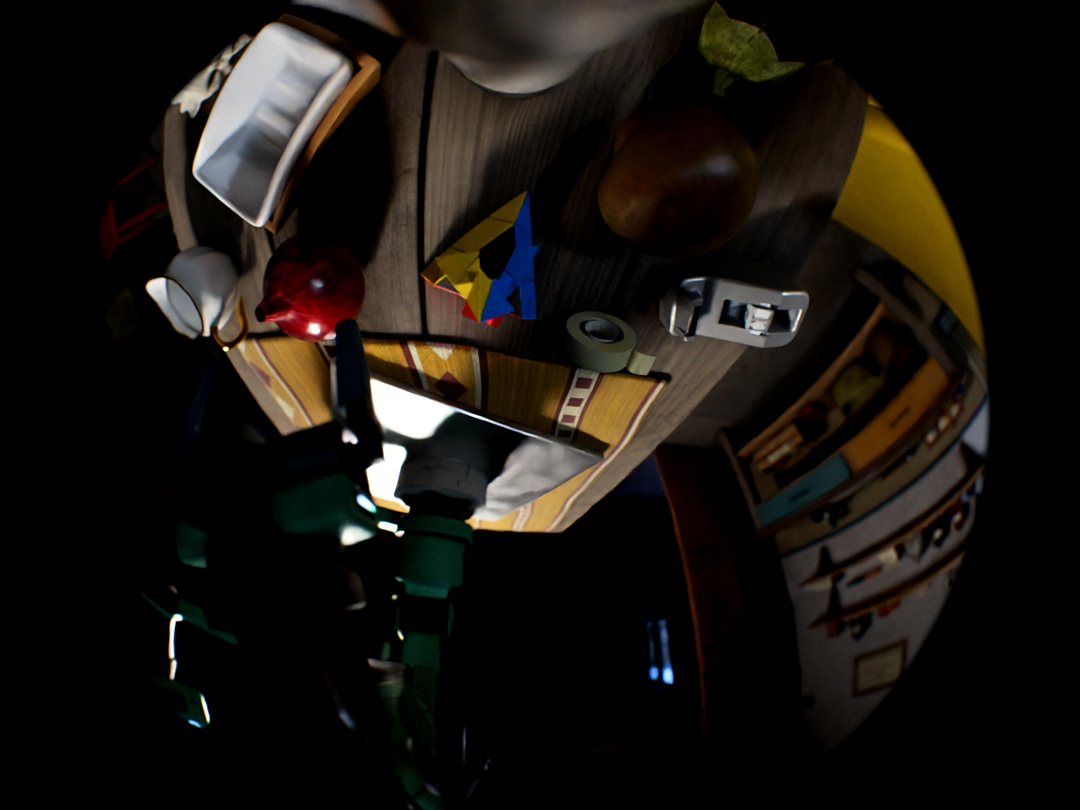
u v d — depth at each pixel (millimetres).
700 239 106
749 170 73
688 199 89
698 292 160
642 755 1168
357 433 94
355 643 55
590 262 180
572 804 620
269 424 1420
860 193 194
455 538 324
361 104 86
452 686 108
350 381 97
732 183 77
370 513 82
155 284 80
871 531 693
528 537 3741
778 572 1263
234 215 114
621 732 1819
